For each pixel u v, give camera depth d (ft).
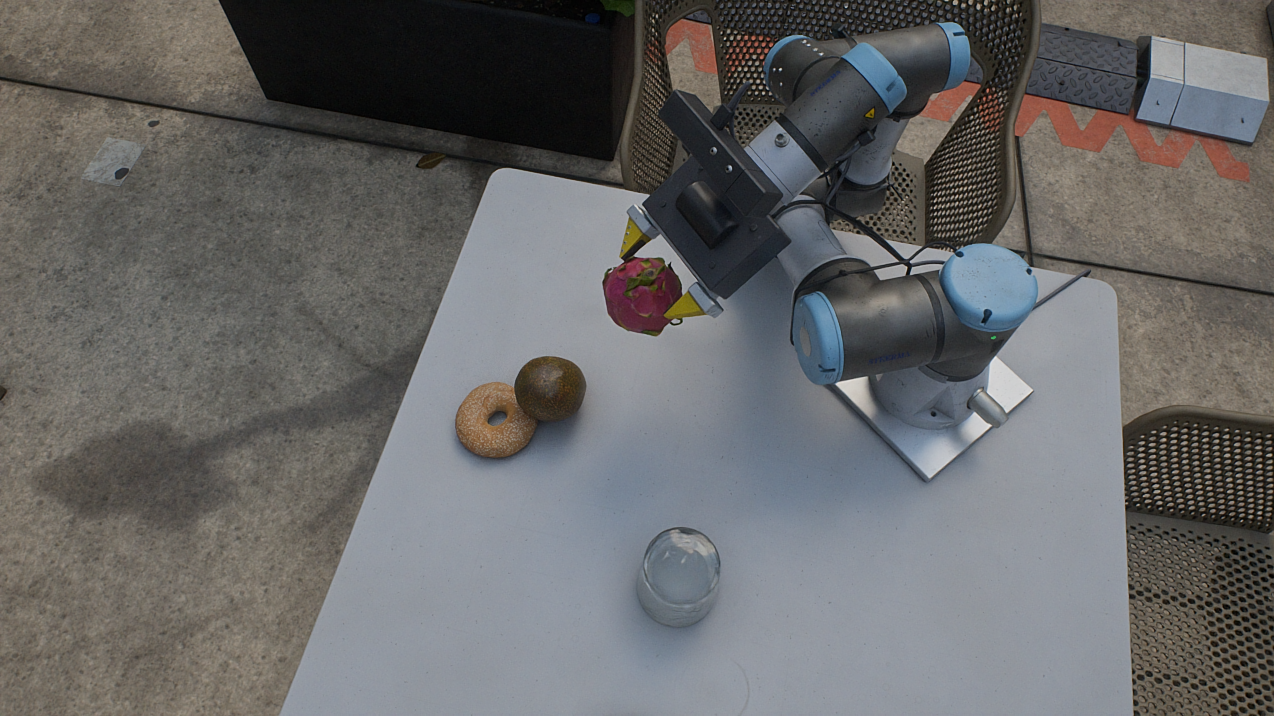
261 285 6.345
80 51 7.376
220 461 5.712
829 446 3.217
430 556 2.997
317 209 6.671
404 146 6.978
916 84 2.723
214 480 5.651
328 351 6.105
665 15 4.675
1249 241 6.709
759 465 3.177
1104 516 3.115
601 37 5.874
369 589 2.942
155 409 5.874
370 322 6.220
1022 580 3.002
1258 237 6.728
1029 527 3.090
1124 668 2.874
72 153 6.870
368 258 6.473
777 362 3.376
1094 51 7.408
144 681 5.079
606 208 3.704
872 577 2.995
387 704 2.776
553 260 3.575
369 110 7.016
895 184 5.018
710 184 2.574
